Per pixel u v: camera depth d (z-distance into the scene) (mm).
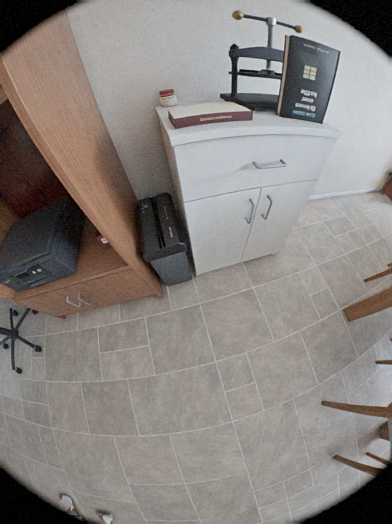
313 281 912
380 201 1221
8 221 610
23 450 403
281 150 387
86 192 336
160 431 600
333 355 683
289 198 571
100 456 502
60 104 220
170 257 721
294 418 560
